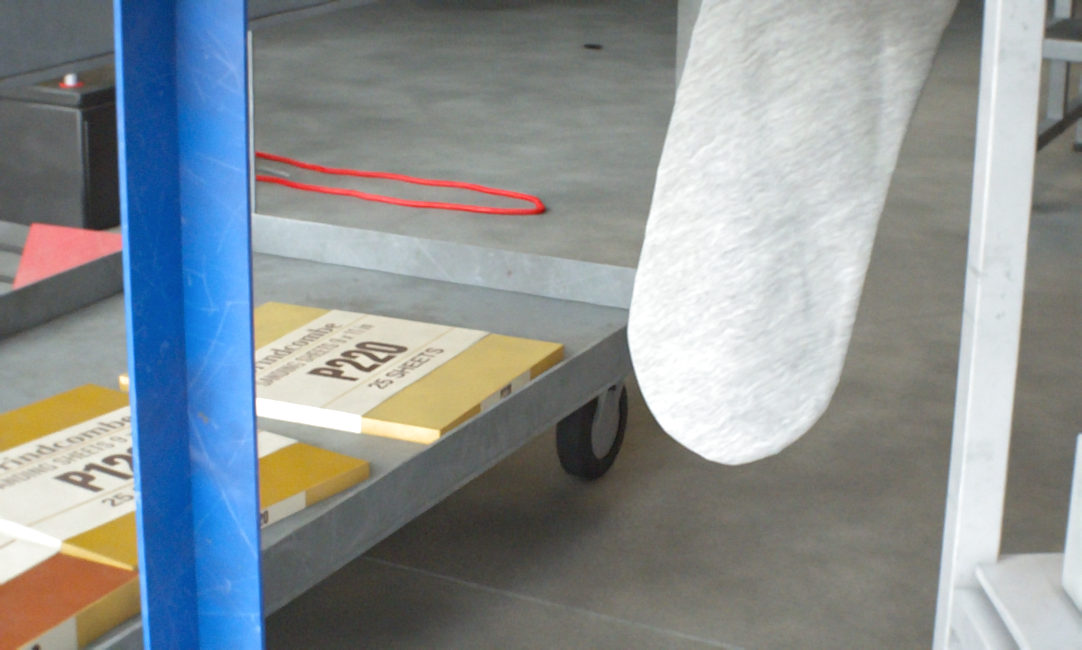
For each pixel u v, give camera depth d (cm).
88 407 148.9
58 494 132.1
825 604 153.1
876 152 66.6
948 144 318.9
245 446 80.4
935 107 349.1
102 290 180.4
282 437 143.4
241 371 79.4
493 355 162.5
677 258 71.5
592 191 282.3
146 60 75.3
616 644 146.1
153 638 81.6
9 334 169.6
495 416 143.4
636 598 153.8
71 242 198.8
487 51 395.6
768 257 69.3
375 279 188.1
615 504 172.0
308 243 193.4
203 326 79.8
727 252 69.9
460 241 254.9
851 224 68.0
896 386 203.1
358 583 155.5
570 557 161.1
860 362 210.4
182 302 79.9
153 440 79.6
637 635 147.6
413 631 147.6
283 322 170.2
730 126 68.9
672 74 374.2
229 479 81.3
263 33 414.9
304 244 193.6
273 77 365.4
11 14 91.0
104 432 143.6
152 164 76.7
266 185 283.0
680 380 72.4
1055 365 210.5
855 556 161.9
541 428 150.7
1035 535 166.4
